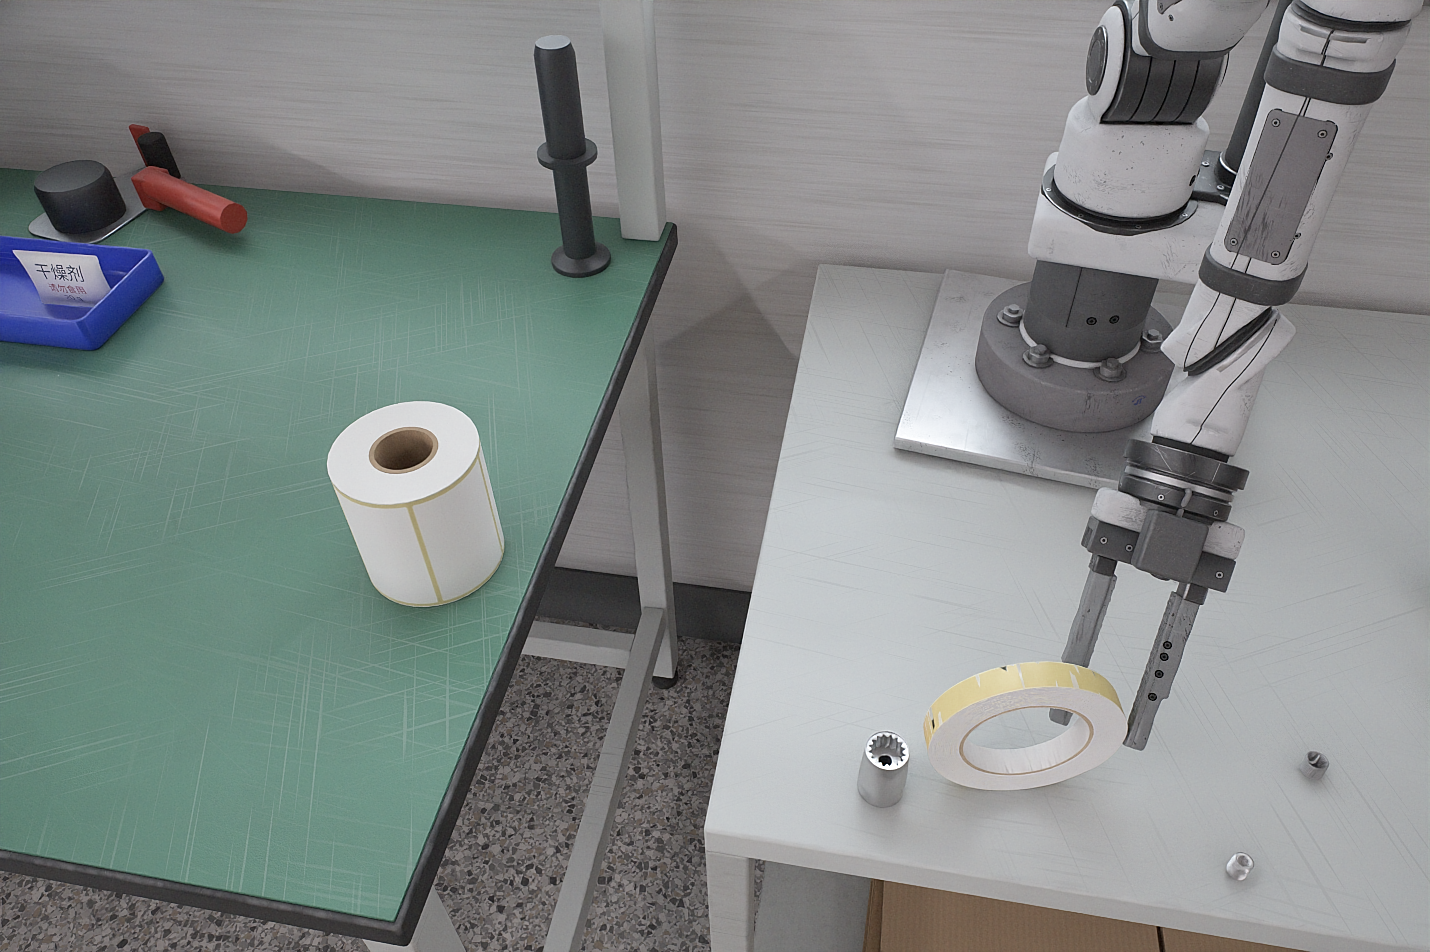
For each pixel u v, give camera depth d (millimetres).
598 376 917
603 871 1420
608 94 966
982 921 1147
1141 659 754
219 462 847
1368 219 1015
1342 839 655
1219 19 637
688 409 1353
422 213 1118
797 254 1159
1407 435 916
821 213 1118
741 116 1057
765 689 742
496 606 737
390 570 711
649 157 1002
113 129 1208
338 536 787
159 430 876
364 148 1165
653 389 1218
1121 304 848
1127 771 691
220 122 1175
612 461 1448
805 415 950
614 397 920
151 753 658
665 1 990
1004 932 1138
